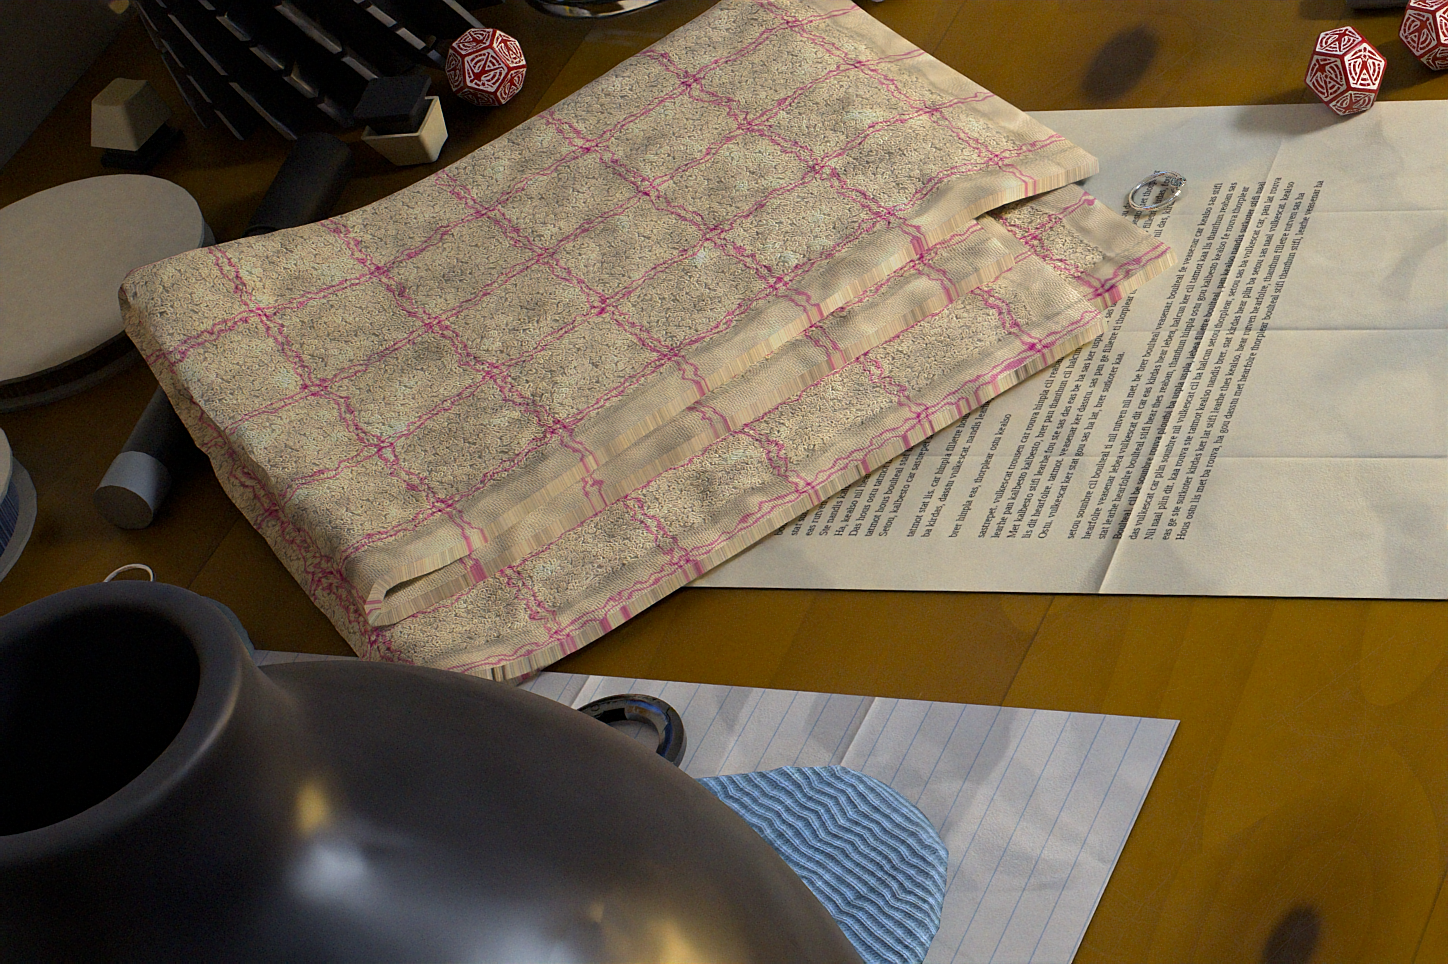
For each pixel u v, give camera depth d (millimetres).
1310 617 826
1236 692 813
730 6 1039
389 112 1030
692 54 1025
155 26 1049
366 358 948
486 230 983
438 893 510
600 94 1019
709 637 865
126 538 943
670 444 902
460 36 1053
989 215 958
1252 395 887
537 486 895
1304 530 847
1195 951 759
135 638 515
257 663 893
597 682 861
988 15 1038
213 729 489
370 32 1065
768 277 938
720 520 882
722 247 952
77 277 1019
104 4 1140
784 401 911
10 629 512
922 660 843
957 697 831
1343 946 751
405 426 924
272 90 1056
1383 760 788
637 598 868
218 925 492
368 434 924
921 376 907
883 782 815
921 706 831
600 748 556
